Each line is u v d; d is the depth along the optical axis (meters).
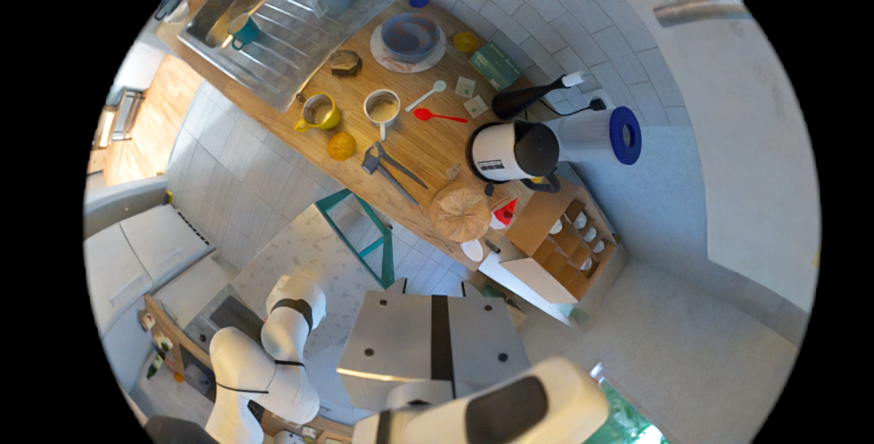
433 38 0.466
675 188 0.491
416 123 0.558
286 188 1.252
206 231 1.087
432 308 0.161
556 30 0.358
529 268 0.819
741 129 0.052
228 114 0.952
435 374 0.105
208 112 0.865
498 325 0.150
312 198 1.323
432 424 0.062
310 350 0.624
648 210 0.716
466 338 0.136
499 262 0.875
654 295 0.953
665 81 0.259
